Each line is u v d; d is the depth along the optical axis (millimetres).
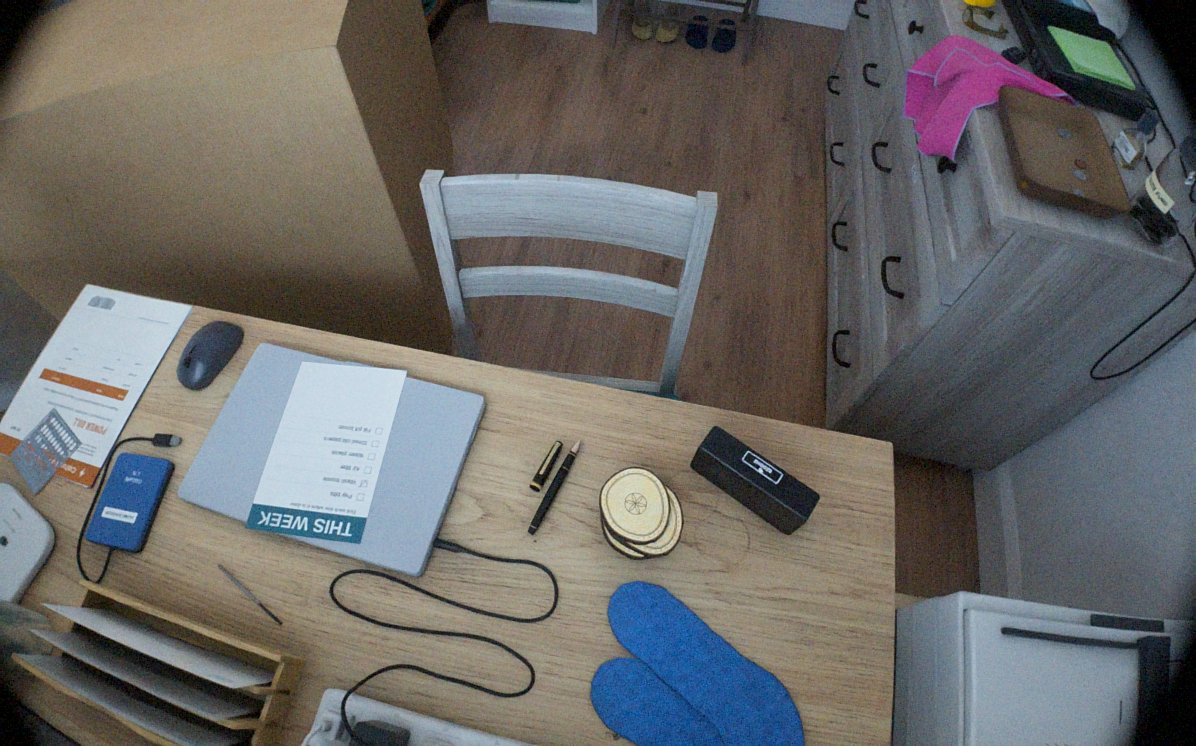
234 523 640
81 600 548
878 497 658
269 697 513
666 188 1946
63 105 795
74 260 1088
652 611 591
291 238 1140
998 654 556
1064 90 865
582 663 575
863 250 1369
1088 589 976
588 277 915
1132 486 921
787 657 576
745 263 1789
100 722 527
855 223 1465
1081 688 533
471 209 818
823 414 1539
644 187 780
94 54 845
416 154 1370
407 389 704
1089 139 805
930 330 992
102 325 770
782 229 1859
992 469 1369
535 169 1989
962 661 575
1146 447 903
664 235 817
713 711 540
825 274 1771
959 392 1127
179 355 749
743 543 634
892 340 1106
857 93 1619
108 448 678
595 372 1599
